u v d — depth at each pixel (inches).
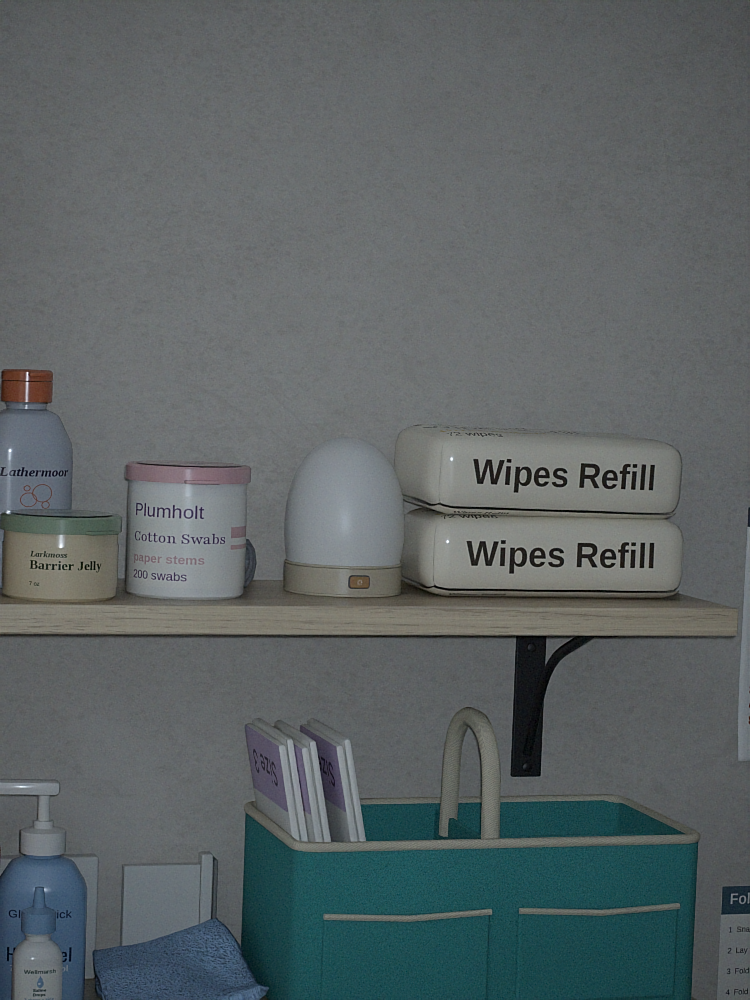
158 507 66.34
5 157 70.07
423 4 73.21
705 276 76.35
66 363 70.96
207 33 71.45
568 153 74.82
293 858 67.24
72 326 70.94
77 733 71.80
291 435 72.99
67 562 64.66
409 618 66.94
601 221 75.27
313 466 69.14
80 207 70.77
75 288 70.89
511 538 69.71
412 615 66.96
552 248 74.88
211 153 71.73
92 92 70.64
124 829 72.39
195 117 71.52
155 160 71.28
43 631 64.15
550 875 68.96
